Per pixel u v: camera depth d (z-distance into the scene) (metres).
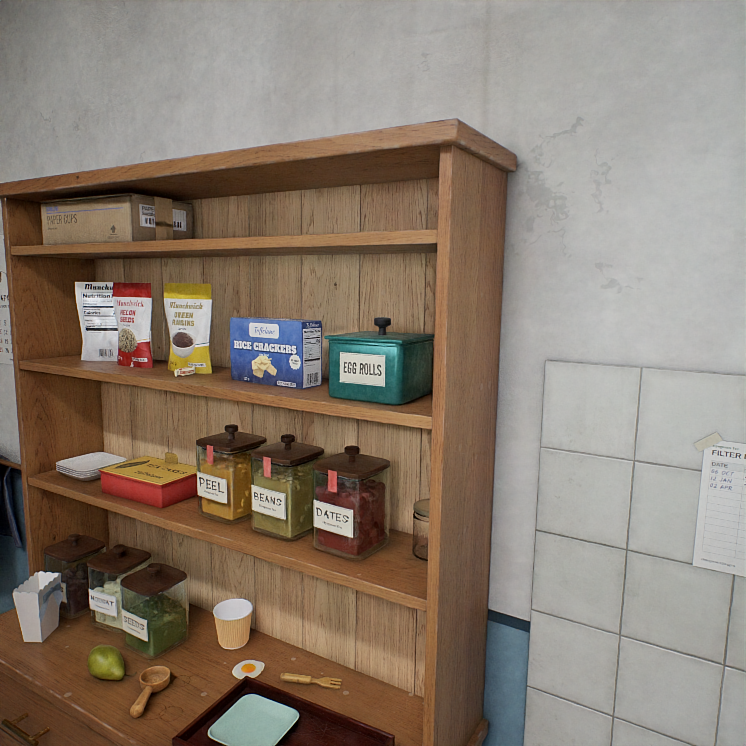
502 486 1.084
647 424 0.937
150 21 1.401
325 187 1.180
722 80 0.840
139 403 1.564
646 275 0.920
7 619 1.469
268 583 1.398
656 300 0.917
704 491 0.905
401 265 1.119
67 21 1.555
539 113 0.973
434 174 1.028
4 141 1.768
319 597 1.321
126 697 1.198
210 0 1.300
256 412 1.353
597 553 1.002
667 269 0.904
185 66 1.361
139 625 1.316
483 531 1.061
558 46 0.946
